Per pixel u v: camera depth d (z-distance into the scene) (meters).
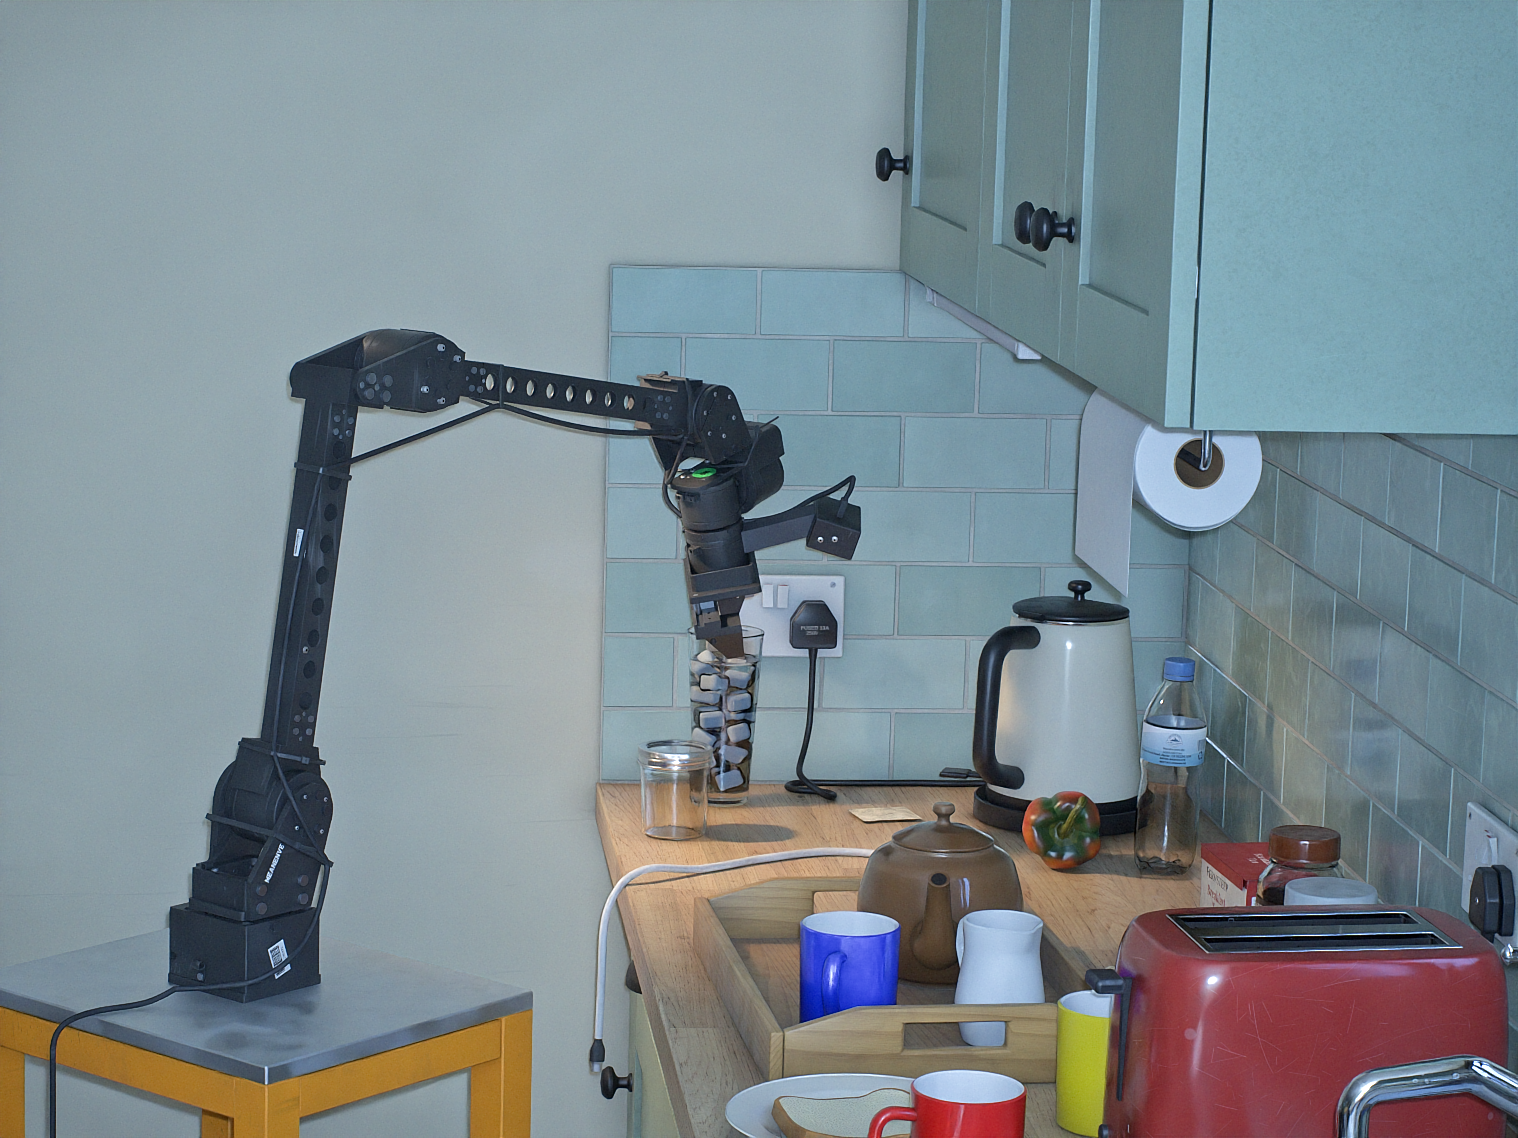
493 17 3.785
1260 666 3.620
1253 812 3.641
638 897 3.445
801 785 3.929
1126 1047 2.613
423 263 3.817
